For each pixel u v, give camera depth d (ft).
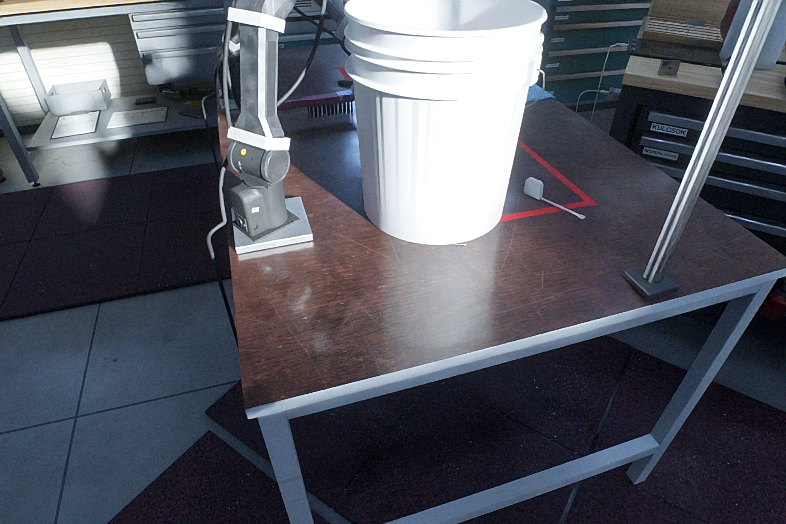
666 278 2.534
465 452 4.498
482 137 2.412
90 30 9.196
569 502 4.197
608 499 4.148
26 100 9.564
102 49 9.454
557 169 3.511
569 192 3.267
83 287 6.212
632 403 4.902
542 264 2.681
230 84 2.570
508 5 2.679
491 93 2.256
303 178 3.394
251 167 2.588
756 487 4.203
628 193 3.263
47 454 4.496
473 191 2.615
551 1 8.985
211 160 9.011
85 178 8.511
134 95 10.140
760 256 2.743
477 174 2.551
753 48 1.770
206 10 7.497
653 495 4.180
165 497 4.146
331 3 3.515
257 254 2.739
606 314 2.385
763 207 4.226
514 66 2.208
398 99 2.306
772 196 4.079
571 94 10.317
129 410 4.888
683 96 4.001
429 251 2.766
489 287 2.535
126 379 5.185
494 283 2.559
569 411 4.835
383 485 4.253
